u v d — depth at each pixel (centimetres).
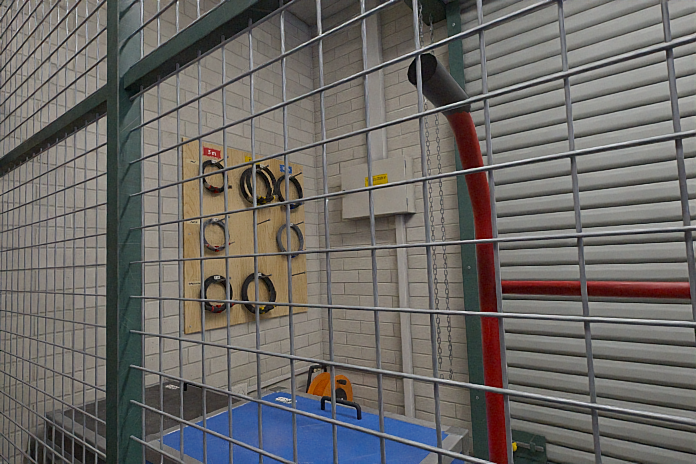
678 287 35.2
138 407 57.5
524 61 175.6
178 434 93.3
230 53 208.7
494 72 183.7
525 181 174.8
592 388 23.0
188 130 185.5
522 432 170.3
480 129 186.3
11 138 132.4
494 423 45.9
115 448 55.1
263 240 215.0
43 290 136.2
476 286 182.7
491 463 26.2
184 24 188.1
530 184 172.4
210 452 83.6
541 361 167.2
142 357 55.4
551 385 164.7
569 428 160.9
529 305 170.9
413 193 211.6
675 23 144.1
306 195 248.0
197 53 49.4
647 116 148.1
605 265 155.2
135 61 61.0
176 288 174.8
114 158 58.4
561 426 162.5
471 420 182.2
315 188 255.5
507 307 176.2
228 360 43.7
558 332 163.8
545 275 167.4
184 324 175.6
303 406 107.9
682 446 139.1
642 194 148.3
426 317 206.9
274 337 218.1
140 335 58.5
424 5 193.6
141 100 58.1
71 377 70.2
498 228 179.7
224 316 191.6
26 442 129.5
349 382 225.8
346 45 245.4
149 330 164.0
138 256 59.1
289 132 240.0
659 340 144.1
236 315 197.2
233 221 200.1
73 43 149.5
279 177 227.3
